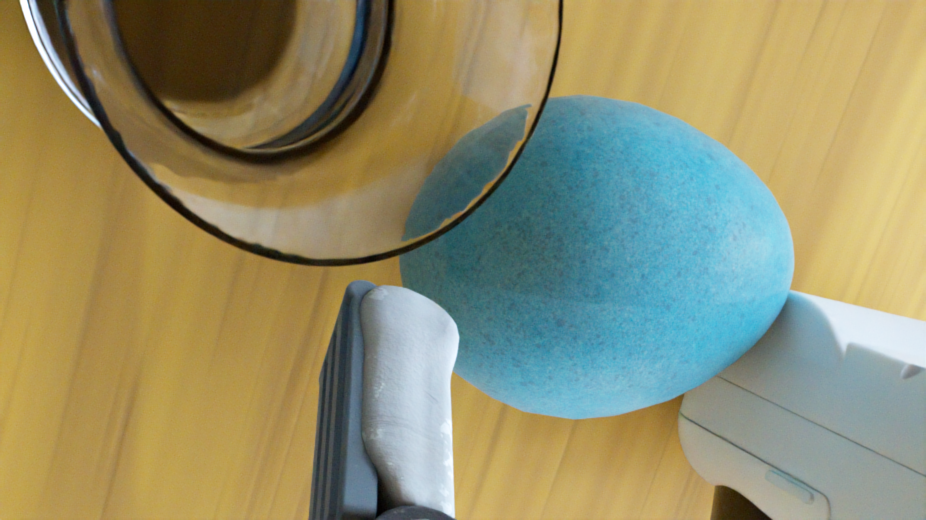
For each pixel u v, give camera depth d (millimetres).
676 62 269
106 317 241
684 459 307
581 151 217
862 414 234
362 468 125
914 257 313
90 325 240
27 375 239
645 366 227
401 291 144
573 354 222
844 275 307
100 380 244
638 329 221
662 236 217
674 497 310
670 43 267
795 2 275
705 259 223
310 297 255
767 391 258
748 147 283
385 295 142
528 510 294
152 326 245
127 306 242
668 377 233
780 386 255
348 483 123
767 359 260
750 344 246
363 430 128
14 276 232
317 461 139
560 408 236
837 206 299
